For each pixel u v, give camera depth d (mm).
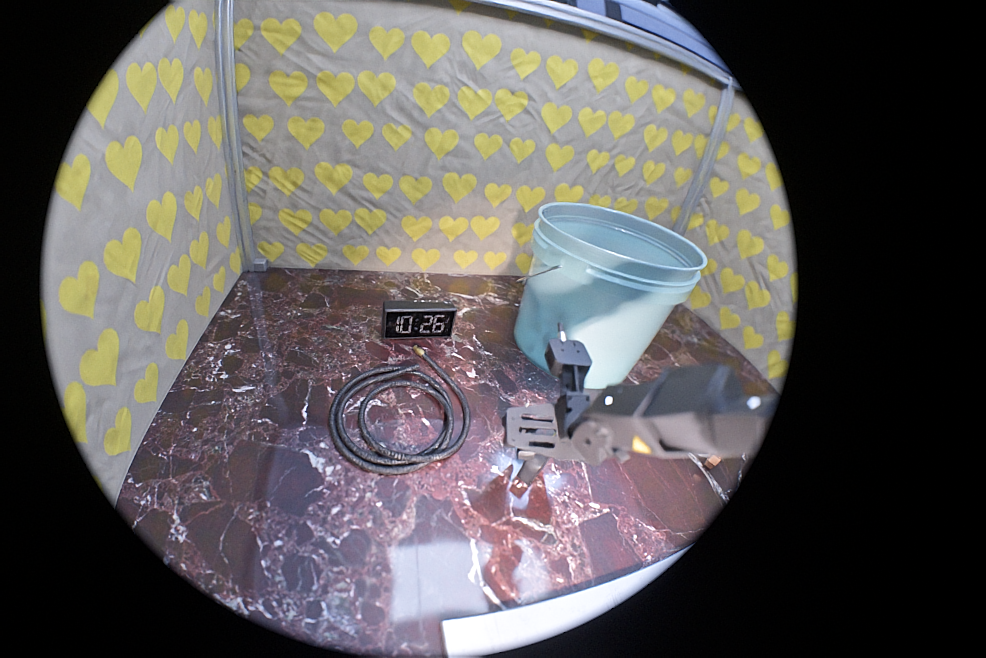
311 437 469
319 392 542
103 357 349
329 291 807
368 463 436
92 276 331
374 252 894
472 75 695
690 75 727
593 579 330
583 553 359
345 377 577
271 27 597
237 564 312
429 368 618
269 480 405
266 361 586
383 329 659
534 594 318
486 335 724
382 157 767
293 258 874
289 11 586
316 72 655
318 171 765
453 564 345
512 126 764
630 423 239
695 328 840
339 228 846
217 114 633
